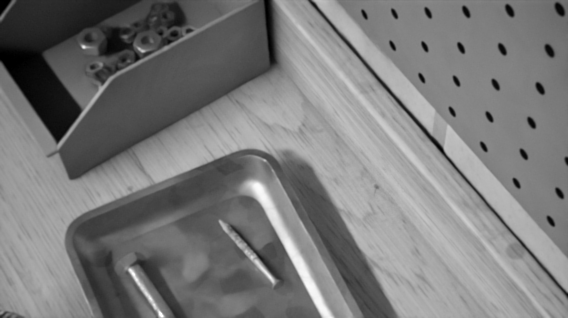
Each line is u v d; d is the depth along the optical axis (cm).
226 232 70.3
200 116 75.7
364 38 68.0
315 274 68.4
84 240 69.4
